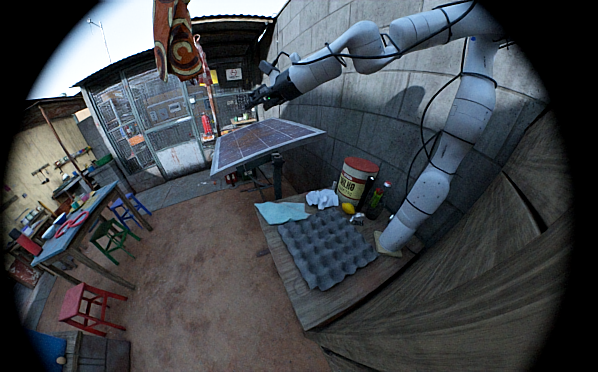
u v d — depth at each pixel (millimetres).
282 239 526
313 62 188
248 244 1243
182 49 200
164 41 152
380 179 643
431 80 245
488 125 158
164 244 1204
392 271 414
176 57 206
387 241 443
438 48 160
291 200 698
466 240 115
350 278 410
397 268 420
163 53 179
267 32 973
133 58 687
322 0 325
